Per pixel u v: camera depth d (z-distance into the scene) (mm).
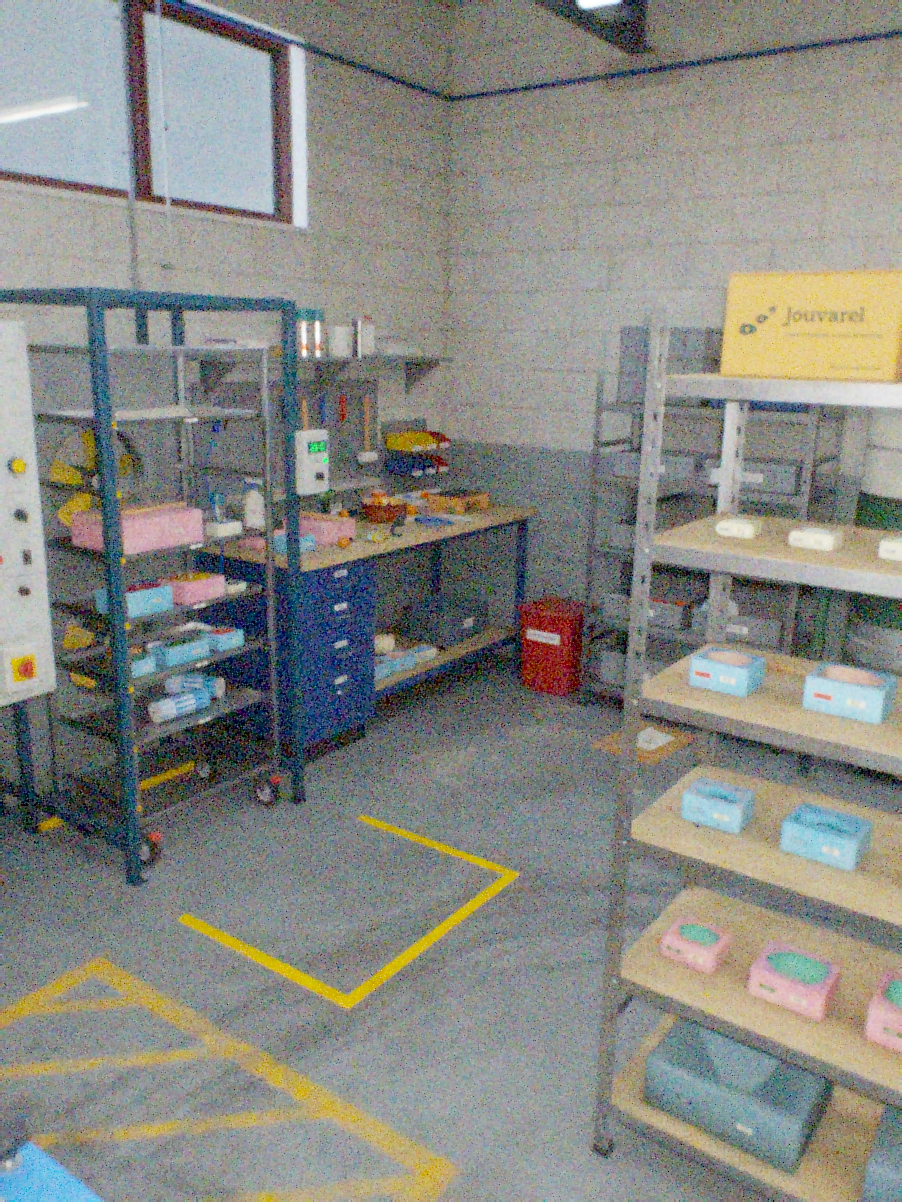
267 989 2708
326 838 3538
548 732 4554
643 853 1962
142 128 3824
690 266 4611
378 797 3866
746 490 4276
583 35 4692
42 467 3354
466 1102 2320
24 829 3547
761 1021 1923
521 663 5439
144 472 3698
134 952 2858
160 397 3701
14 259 3397
